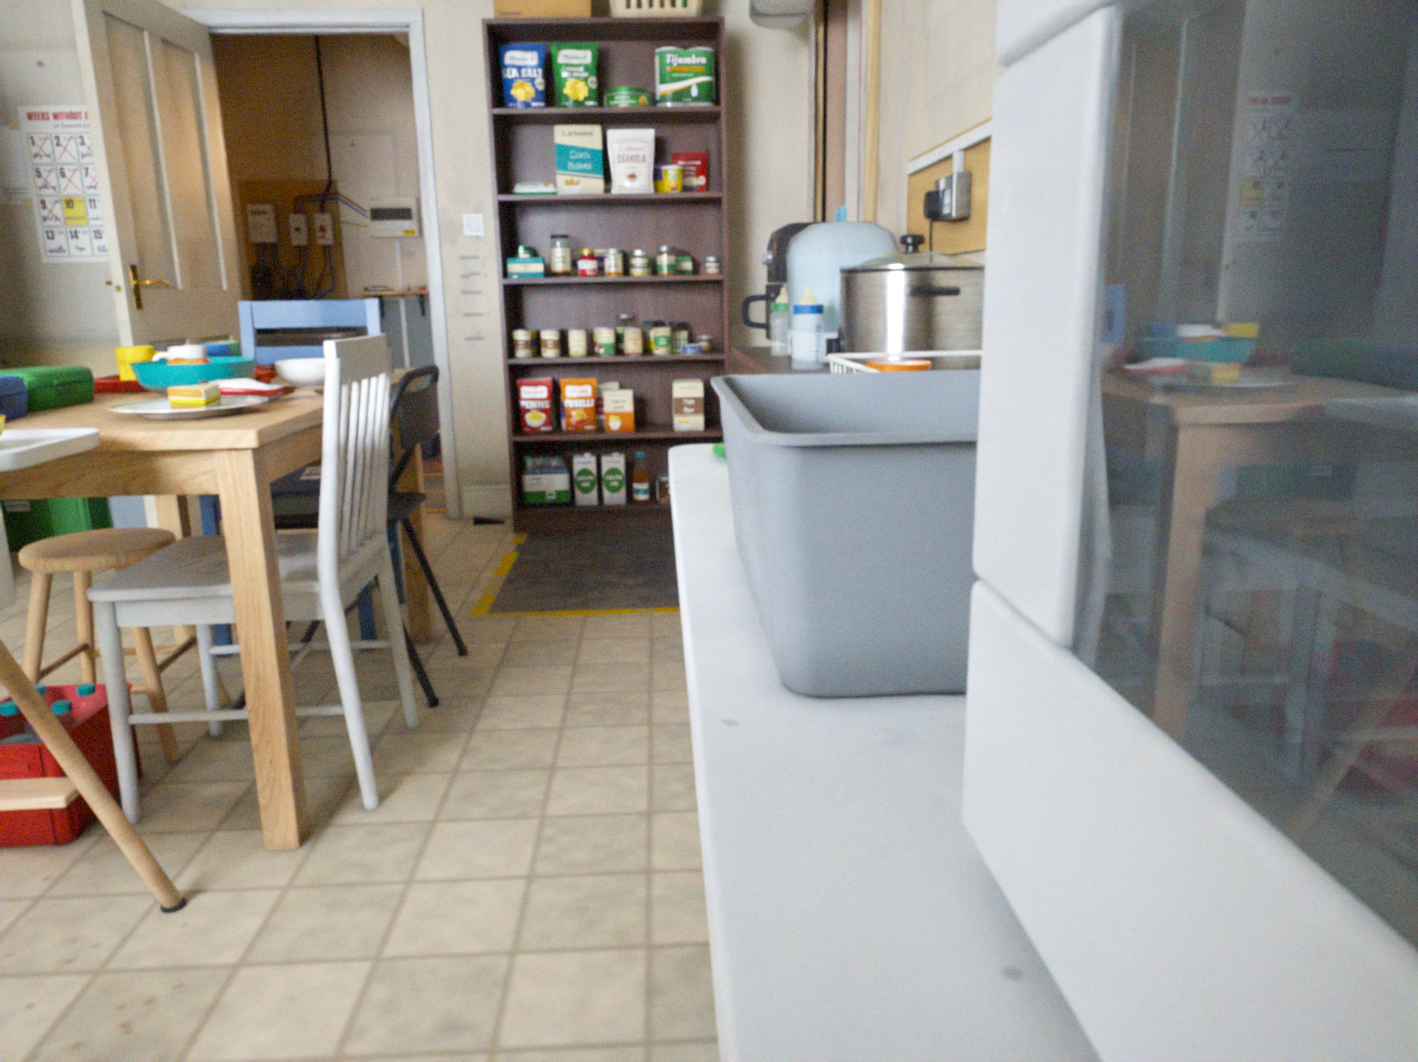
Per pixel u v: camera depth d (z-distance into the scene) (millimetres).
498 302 4272
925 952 322
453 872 1713
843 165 3868
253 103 6006
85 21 3222
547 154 4114
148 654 2127
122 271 3397
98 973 1474
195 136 3905
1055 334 265
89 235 4136
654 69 4060
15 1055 1316
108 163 3329
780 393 828
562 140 3918
